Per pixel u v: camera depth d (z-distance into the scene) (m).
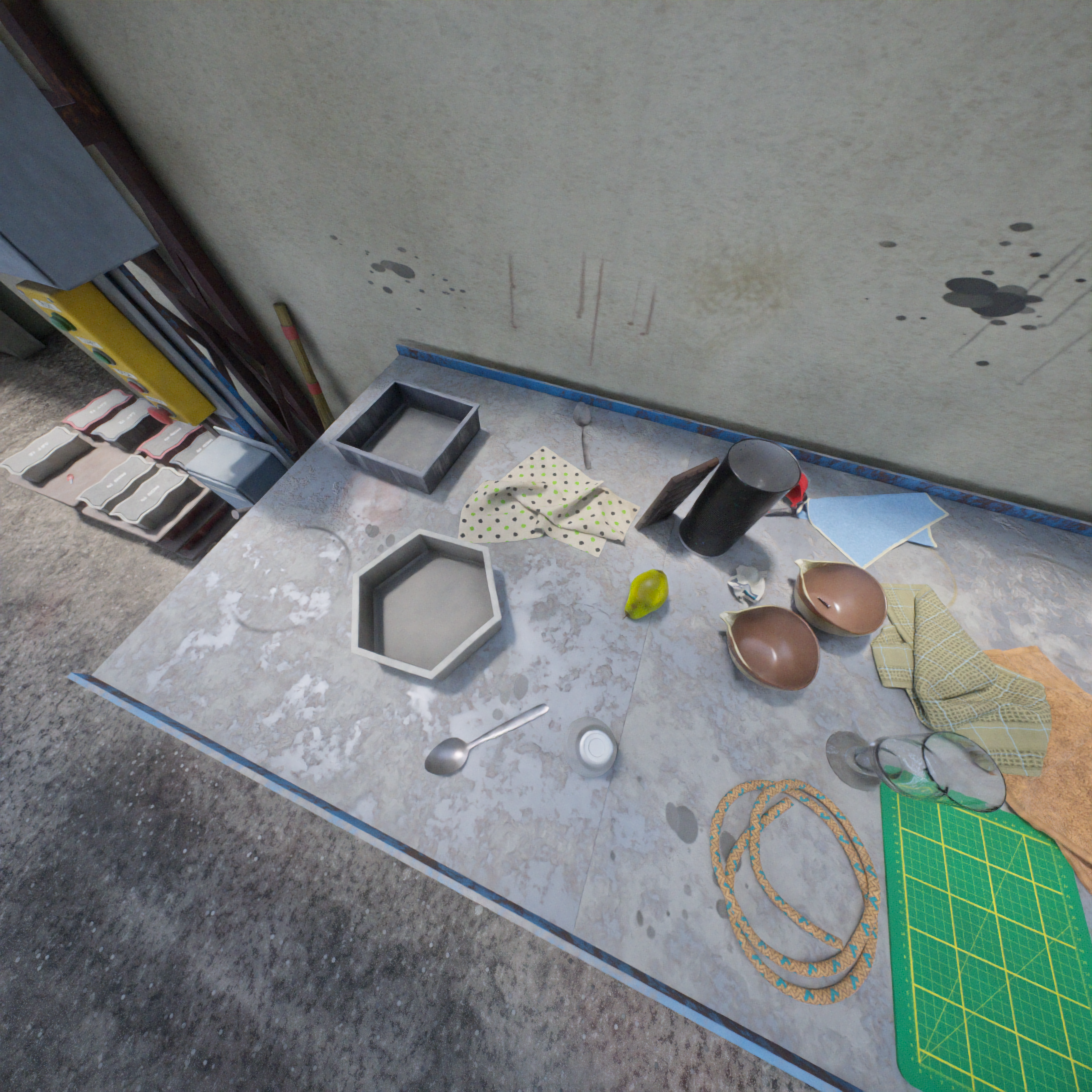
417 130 0.580
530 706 0.522
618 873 0.432
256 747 0.495
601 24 0.433
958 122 0.400
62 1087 0.844
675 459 0.758
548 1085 0.849
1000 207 0.436
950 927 0.408
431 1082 0.851
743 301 0.610
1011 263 0.469
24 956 0.949
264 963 0.945
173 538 1.404
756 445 0.522
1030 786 0.452
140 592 1.452
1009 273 0.477
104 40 0.637
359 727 0.507
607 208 0.574
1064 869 0.434
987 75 0.372
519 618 0.586
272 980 0.930
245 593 0.605
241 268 0.956
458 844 0.445
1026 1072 0.357
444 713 0.517
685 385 0.772
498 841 0.446
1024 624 0.586
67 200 0.447
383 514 0.685
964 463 0.695
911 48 0.375
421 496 0.707
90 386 2.070
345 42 0.526
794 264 0.547
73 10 0.616
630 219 0.575
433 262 0.751
